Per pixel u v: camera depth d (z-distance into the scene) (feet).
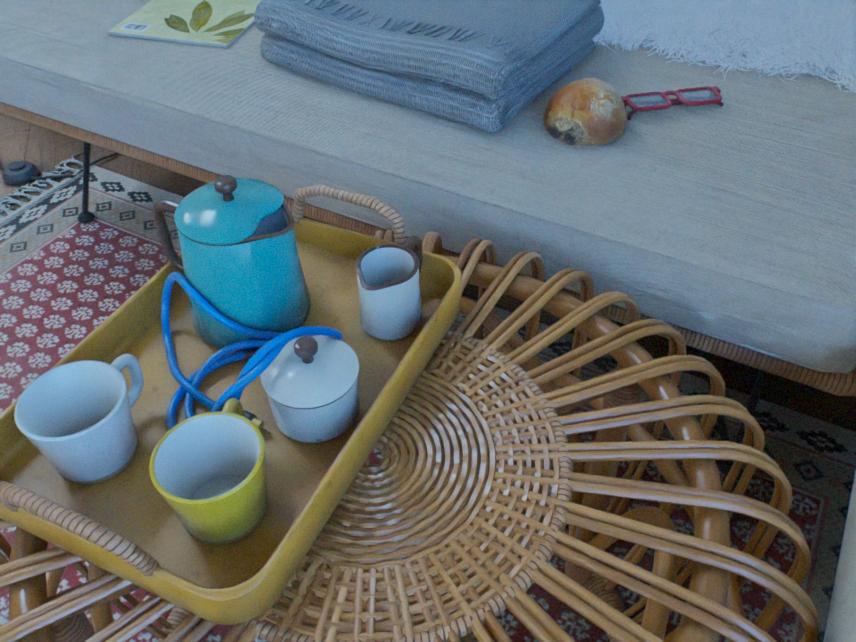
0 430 1.992
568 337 4.422
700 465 2.049
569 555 1.828
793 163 3.026
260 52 3.808
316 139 3.276
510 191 2.959
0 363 4.361
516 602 1.746
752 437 2.349
